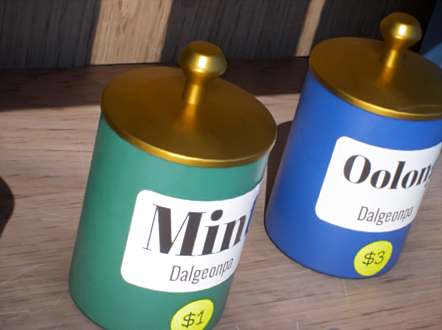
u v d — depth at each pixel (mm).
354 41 543
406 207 533
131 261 457
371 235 534
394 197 524
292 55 737
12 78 636
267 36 718
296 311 519
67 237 527
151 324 471
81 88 643
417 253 580
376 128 503
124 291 465
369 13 747
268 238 562
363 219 527
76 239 486
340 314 524
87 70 662
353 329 517
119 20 661
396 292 548
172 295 464
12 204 538
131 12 661
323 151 519
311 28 731
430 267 572
